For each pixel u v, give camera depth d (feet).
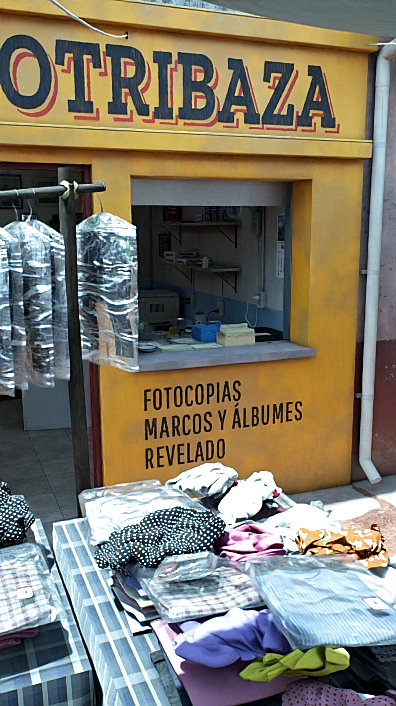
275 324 15.188
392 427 14.229
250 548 5.106
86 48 10.378
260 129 11.729
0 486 6.275
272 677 3.317
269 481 6.306
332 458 13.652
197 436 12.379
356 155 12.281
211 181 12.465
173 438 12.201
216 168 11.555
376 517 12.400
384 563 4.947
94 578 5.756
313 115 12.060
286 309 13.770
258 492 6.228
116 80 10.637
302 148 11.839
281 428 13.047
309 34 11.545
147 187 12.054
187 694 3.917
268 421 12.894
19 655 4.735
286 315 13.796
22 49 10.046
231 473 6.953
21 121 10.225
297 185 12.846
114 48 10.536
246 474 12.938
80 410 7.653
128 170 10.990
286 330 13.862
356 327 13.412
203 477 6.857
